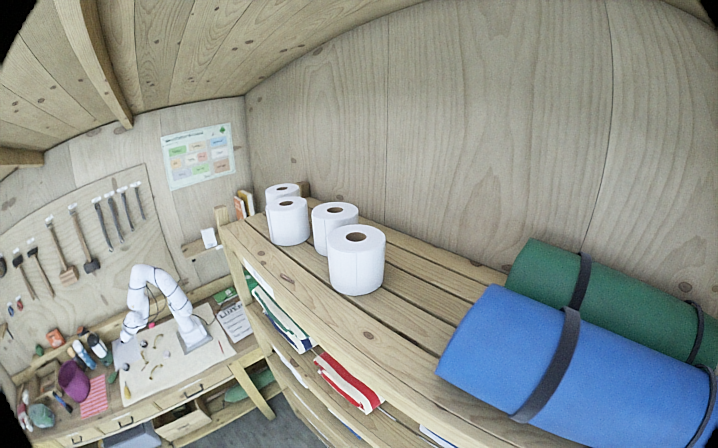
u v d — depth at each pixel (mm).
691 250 175
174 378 810
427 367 325
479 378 217
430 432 467
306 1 390
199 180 1179
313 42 658
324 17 488
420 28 461
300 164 988
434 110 528
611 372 136
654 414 69
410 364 332
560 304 297
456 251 615
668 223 220
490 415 240
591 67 257
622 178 286
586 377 149
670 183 202
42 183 407
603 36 206
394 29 505
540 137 387
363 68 617
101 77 243
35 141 247
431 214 634
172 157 1017
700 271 152
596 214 346
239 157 1326
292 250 622
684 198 179
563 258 323
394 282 512
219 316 1240
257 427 1324
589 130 310
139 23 220
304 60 769
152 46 334
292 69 833
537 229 449
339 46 642
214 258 1383
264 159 1222
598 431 113
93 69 195
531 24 299
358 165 760
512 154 441
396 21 491
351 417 534
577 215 377
